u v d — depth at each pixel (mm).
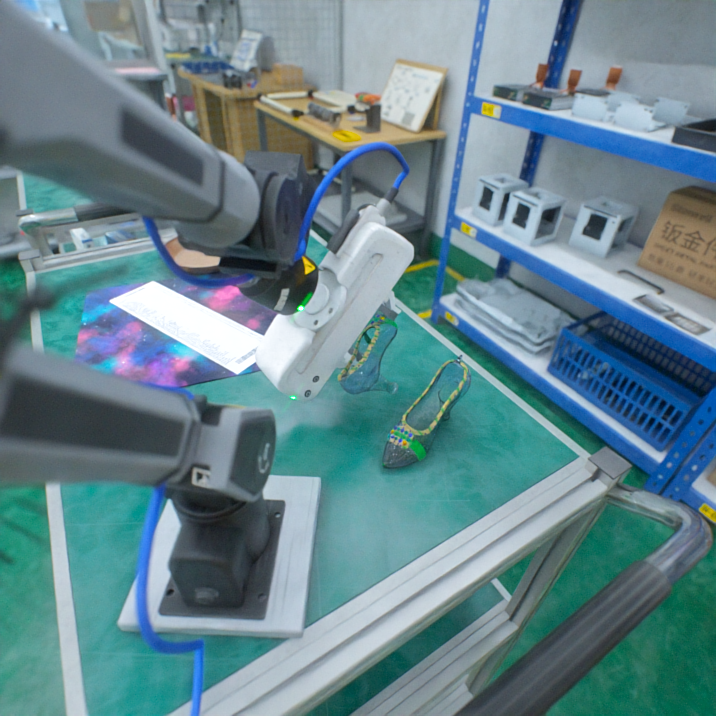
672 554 350
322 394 544
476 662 629
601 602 320
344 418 514
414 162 2706
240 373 566
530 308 2082
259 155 367
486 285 2330
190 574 304
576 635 301
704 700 1067
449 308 2151
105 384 165
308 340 424
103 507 418
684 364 1732
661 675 1104
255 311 675
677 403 1386
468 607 691
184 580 310
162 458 205
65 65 126
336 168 327
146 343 607
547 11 1756
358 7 2700
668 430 1563
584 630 303
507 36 1933
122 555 383
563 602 1231
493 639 651
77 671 318
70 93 129
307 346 425
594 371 1777
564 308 2119
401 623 341
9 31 109
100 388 159
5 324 107
